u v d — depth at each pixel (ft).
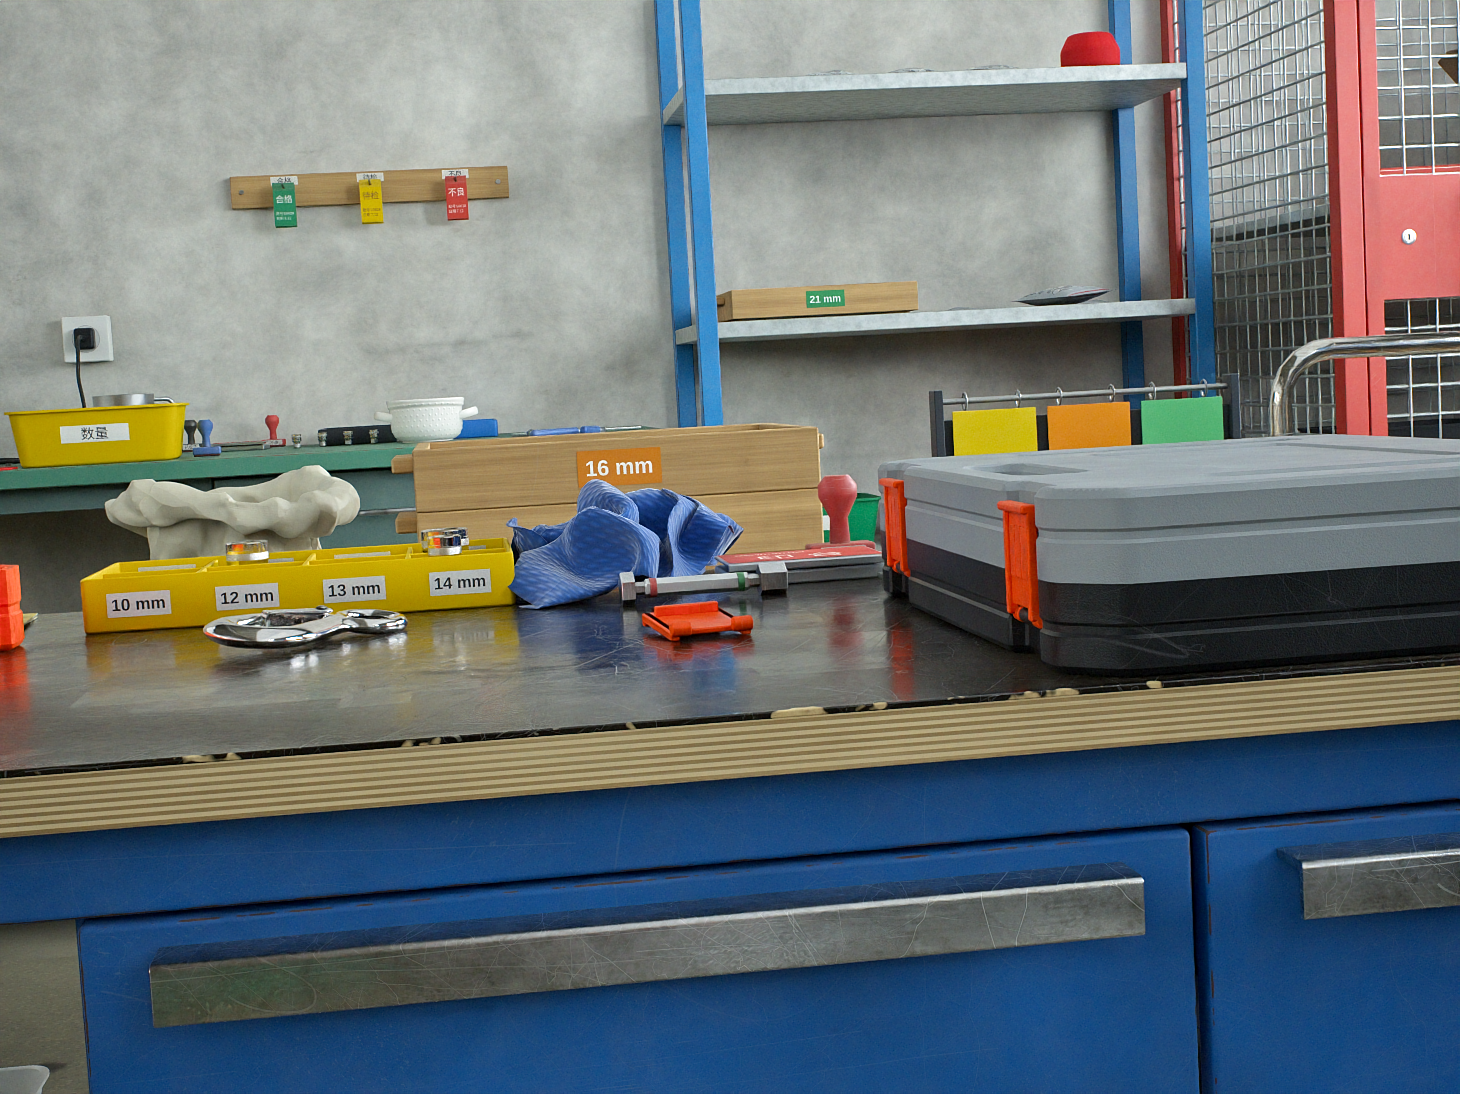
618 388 12.894
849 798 2.648
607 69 12.743
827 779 2.642
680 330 12.508
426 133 12.618
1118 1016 2.720
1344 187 10.724
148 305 12.461
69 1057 9.100
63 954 10.852
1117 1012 2.719
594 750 2.500
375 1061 2.587
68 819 2.418
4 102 12.262
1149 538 2.614
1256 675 2.609
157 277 12.457
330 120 12.533
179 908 2.541
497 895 2.594
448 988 2.507
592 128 12.756
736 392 12.999
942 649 2.998
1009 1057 2.703
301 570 3.891
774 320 11.619
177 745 2.514
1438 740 2.755
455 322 12.724
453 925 2.566
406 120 12.596
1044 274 13.223
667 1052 2.638
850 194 13.011
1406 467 2.708
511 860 2.592
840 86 11.576
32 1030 9.532
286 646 3.406
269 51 12.454
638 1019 2.630
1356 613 2.661
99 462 10.482
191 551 6.238
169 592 3.859
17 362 12.379
